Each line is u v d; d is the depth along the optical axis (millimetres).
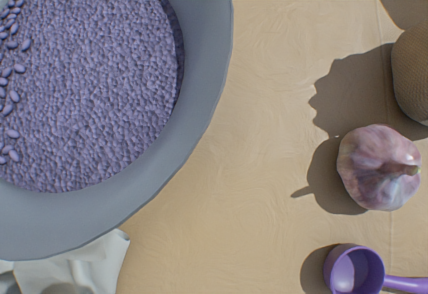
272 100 178
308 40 186
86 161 110
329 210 174
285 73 181
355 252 168
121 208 80
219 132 173
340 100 183
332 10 191
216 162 170
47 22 115
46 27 114
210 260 163
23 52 112
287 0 188
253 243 167
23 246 75
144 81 116
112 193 91
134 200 80
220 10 90
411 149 142
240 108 176
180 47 119
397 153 138
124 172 106
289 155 175
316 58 185
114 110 113
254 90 178
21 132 108
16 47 111
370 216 176
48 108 111
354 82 186
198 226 165
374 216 176
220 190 168
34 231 81
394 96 188
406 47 161
